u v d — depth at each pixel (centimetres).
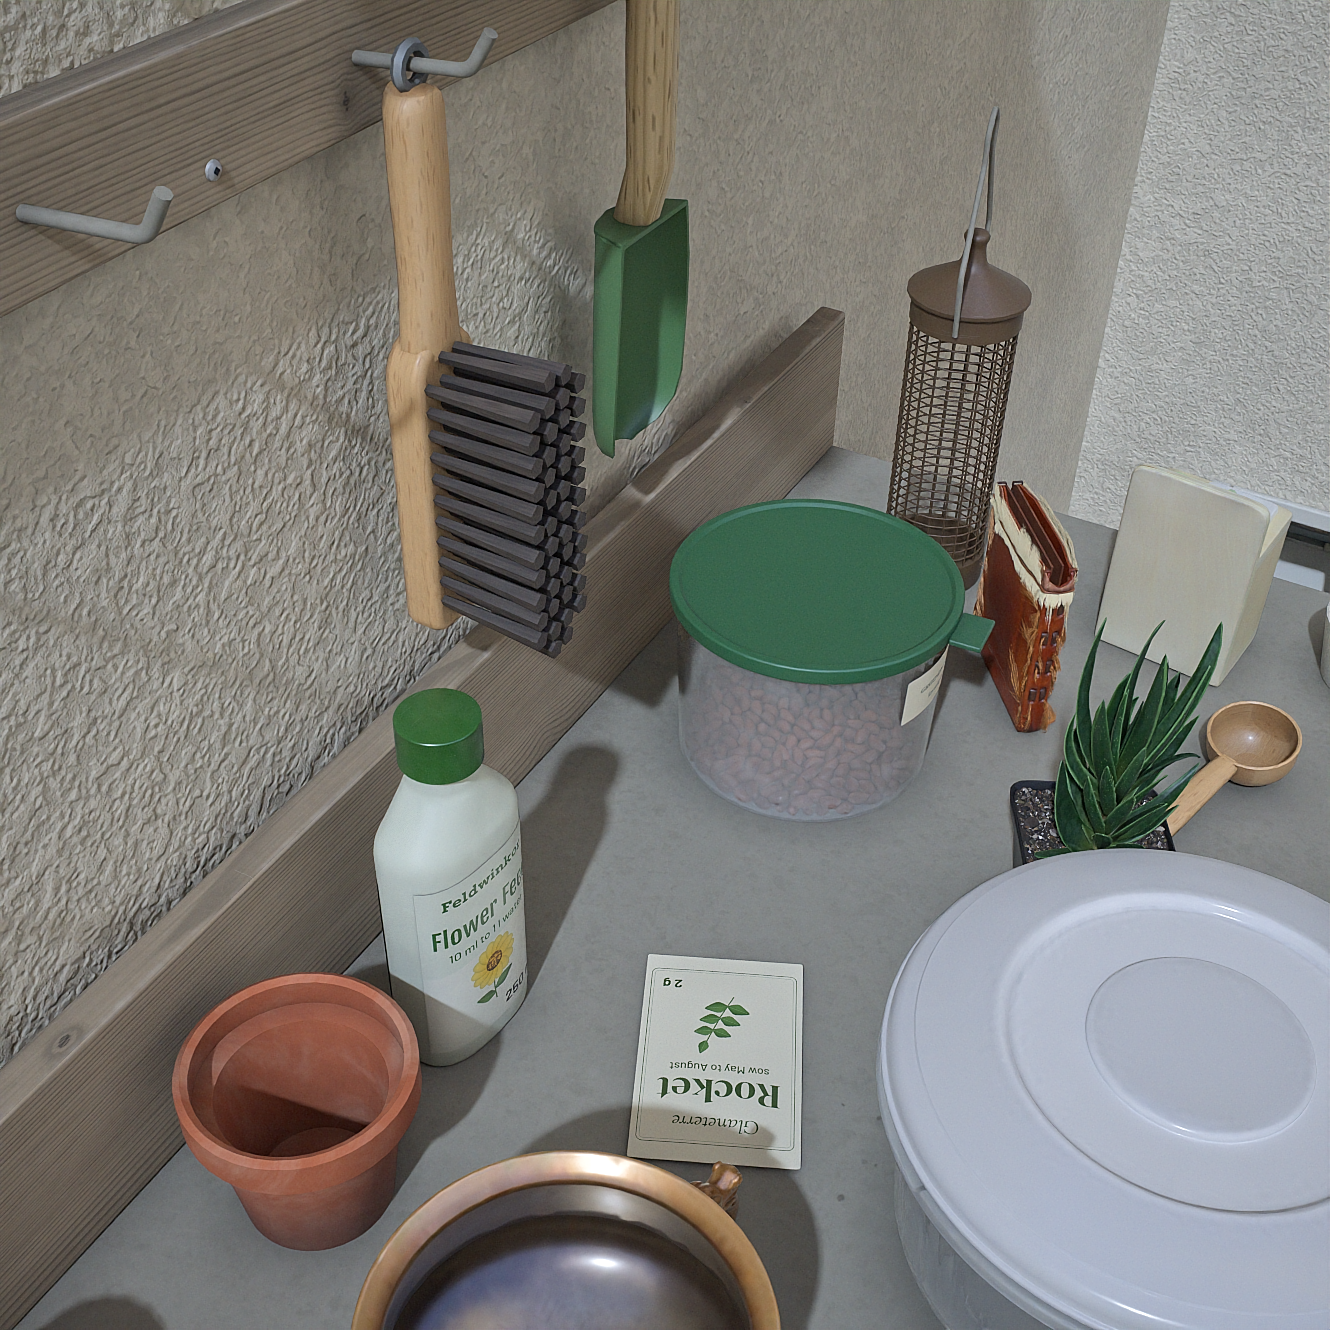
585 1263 66.2
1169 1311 53.9
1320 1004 63.5
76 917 67.8
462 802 68.9
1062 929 66.4
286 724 77.0
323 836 75.5
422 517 72.5
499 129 76.7
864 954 83.0
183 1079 65.9
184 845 72.9
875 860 88.2
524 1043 78.2
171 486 64.5
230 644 71.2
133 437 61.7
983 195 148.9
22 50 51.5
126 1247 69.3
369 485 76.7
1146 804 77.6
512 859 73.3
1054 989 64.0
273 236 65.1
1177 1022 62.3
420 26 66.0
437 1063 76.7
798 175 109.8
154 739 68.6
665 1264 65.6
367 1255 69.3
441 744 66.4
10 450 56.5
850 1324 67.2
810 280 117.9
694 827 90.0
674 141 78.7
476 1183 61.3
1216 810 91.7
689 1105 75.1
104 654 64.2
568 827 89.8
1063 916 66.5
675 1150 73.4
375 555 79.1
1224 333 209.9
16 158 50.4
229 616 70.5
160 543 65.0
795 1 100.6
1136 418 222.6
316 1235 68.3
